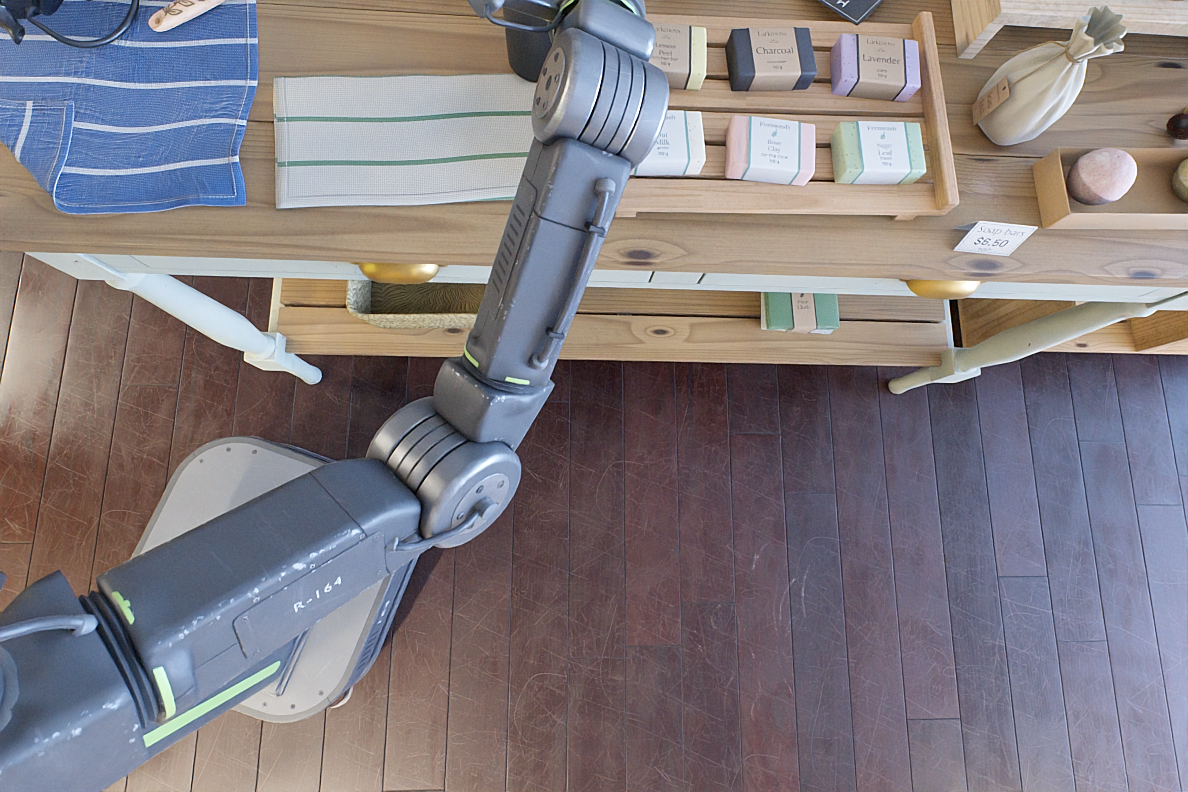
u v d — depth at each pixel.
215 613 0.335
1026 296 0.809
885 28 0.677
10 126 0.599
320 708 1.061
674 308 1.266
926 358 1.287
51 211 0.591
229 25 0.639
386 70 0.645
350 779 1.264
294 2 0.652
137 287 0.790
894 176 0.623
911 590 1.423
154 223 0.596
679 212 0.640
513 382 0.441
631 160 0.389
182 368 1.394
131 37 0.628
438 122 0.635
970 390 1.527
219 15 0.640
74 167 0.599
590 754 1.306
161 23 0.617
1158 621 1.453
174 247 0.597
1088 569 1.464
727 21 0.663
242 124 0.619
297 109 0.625
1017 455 1.504
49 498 1.321
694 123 0.607
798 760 1.336
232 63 0.631
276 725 1.272
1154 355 1.583
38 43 0.620
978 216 0.666
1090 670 1.419
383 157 0.623
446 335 1.219
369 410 1.407
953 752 1.362
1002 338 1.117
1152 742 1.399
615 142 0.375
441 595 1.344
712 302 1.275
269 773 1.255
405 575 1.244
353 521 0.392
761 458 1.455
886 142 0.618
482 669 1.322
